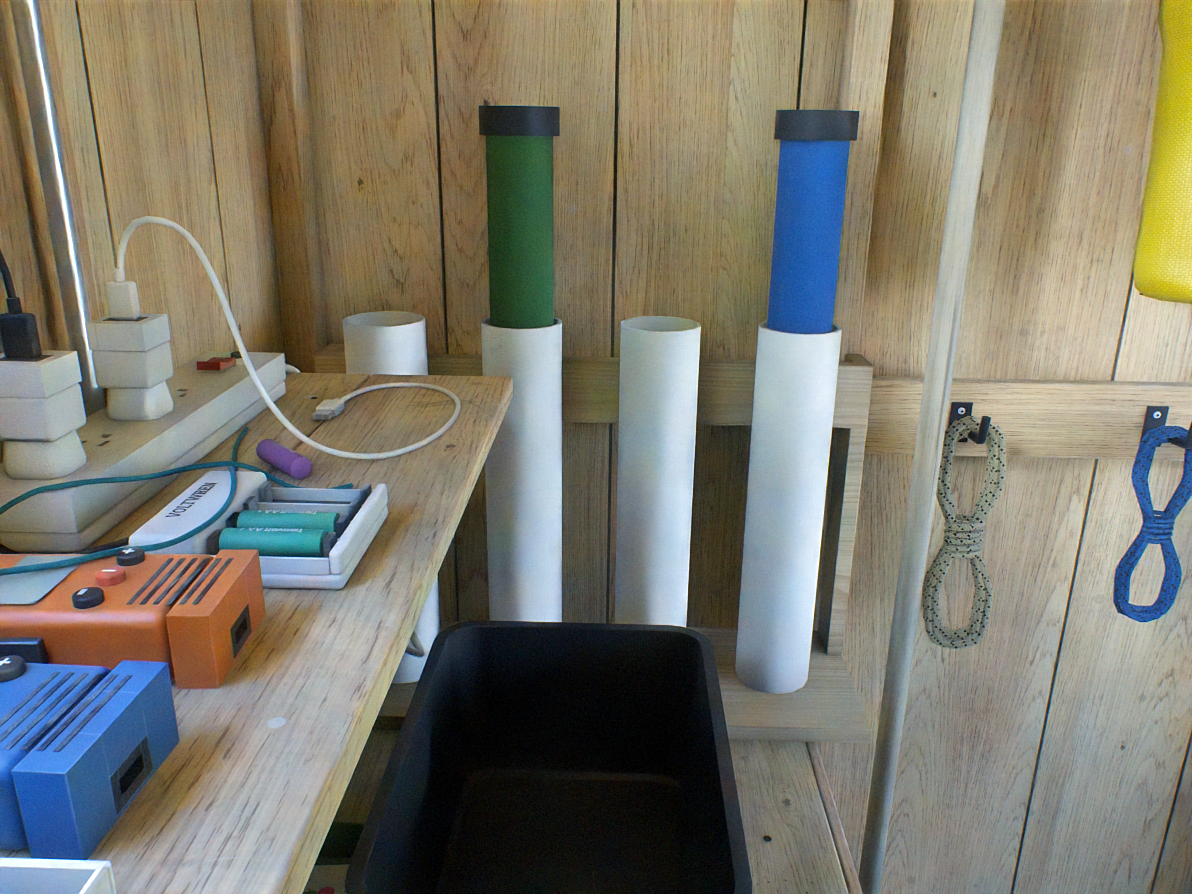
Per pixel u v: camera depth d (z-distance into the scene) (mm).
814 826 858
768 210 1065
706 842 715
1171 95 882
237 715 345
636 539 977
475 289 1103
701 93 1027
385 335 912
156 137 780
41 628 350
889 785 1147
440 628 1151
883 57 966
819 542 995
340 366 1008
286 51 980
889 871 1361
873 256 1079
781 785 911
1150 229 911
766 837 843
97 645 353
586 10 1003
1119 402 1056
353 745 341
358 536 460
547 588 1006
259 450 595
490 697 899
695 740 831
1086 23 994
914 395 1060
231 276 935
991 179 1048
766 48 1011
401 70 1028
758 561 990
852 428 1015
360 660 381
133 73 741
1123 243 1066
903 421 1071
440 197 1080
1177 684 1248
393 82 1032
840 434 1059
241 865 276
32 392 457
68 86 656
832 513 1091
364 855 602
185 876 271
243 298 965
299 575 436
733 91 1026
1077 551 1197
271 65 985
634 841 833
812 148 853
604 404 1013
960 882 1364
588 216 1073
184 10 824
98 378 558
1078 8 990
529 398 929
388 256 1094
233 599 376
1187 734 1273
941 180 1050
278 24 972
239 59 943
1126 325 1096
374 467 595
